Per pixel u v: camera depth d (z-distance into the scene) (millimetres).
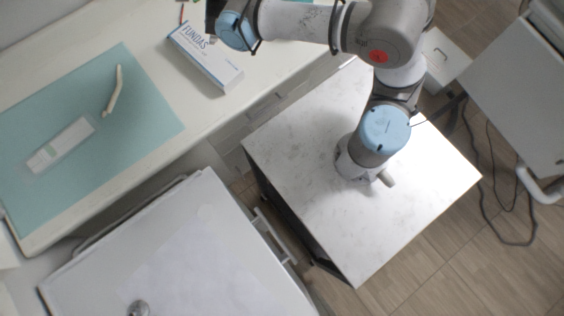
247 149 734
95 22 835
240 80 803
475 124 1708
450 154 732
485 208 1574
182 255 697
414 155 731
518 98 1139
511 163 1644
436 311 1435
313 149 735
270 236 1531
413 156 730
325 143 739
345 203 698
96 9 809
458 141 1679
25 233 700
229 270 688
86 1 811
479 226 1548
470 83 1303
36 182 735
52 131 772
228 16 423
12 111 788
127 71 823
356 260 662
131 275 684
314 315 663
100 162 749
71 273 686
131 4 861
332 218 688
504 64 1122
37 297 665
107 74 820
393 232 680
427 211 693
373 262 661
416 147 737
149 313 662
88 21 821
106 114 785
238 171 1339
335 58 1114
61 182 735
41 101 796
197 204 731
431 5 374
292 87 1070
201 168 1124
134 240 707
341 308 1438
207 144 991
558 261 1501
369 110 543
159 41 851
